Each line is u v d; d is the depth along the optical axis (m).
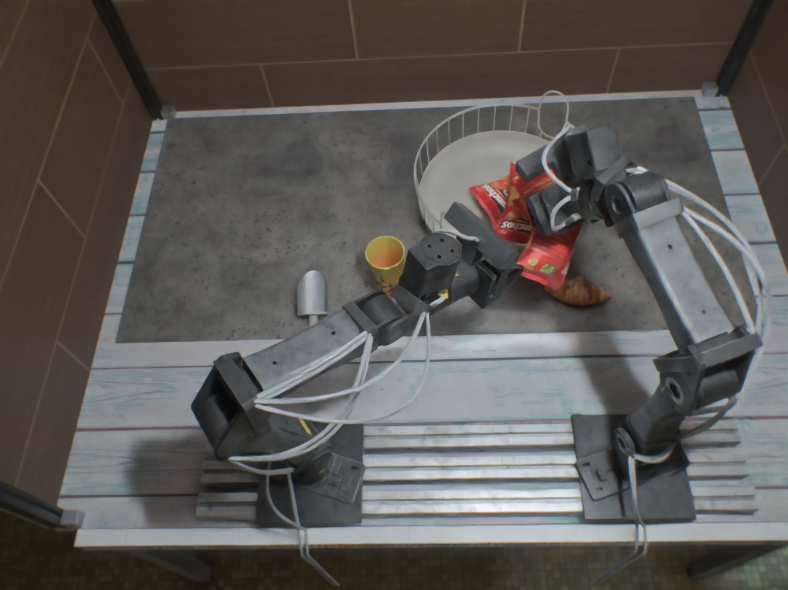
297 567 1.988
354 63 1.642
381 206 1.582
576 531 1.199
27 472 1.185
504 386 1.341
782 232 1.446
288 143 1.699
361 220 1.565
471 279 1.001
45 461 1.240
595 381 1.335
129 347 1.435
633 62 1.638
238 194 1.625
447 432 1.259
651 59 1.630
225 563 2.005
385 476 1.224
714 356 0.796
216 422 0.867
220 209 1.606
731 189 1.551
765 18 1.493
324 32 1.564
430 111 1.726
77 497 1.279
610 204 0.892
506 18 1.531
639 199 0.851
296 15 1.525
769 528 1.183
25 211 1.200
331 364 0.865
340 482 1.208
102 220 1.482
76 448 1.328
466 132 1.683
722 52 1.612
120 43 1.565
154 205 1.624
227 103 1.756
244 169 1.664
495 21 1.538
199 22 1.541
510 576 1.942
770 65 1.477
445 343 1.396
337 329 0.912
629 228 0.856
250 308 1.463
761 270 0.836
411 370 1.370
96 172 1.461
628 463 1.079
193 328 1.447
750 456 1.244
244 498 1.219
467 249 0.991
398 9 1.511
